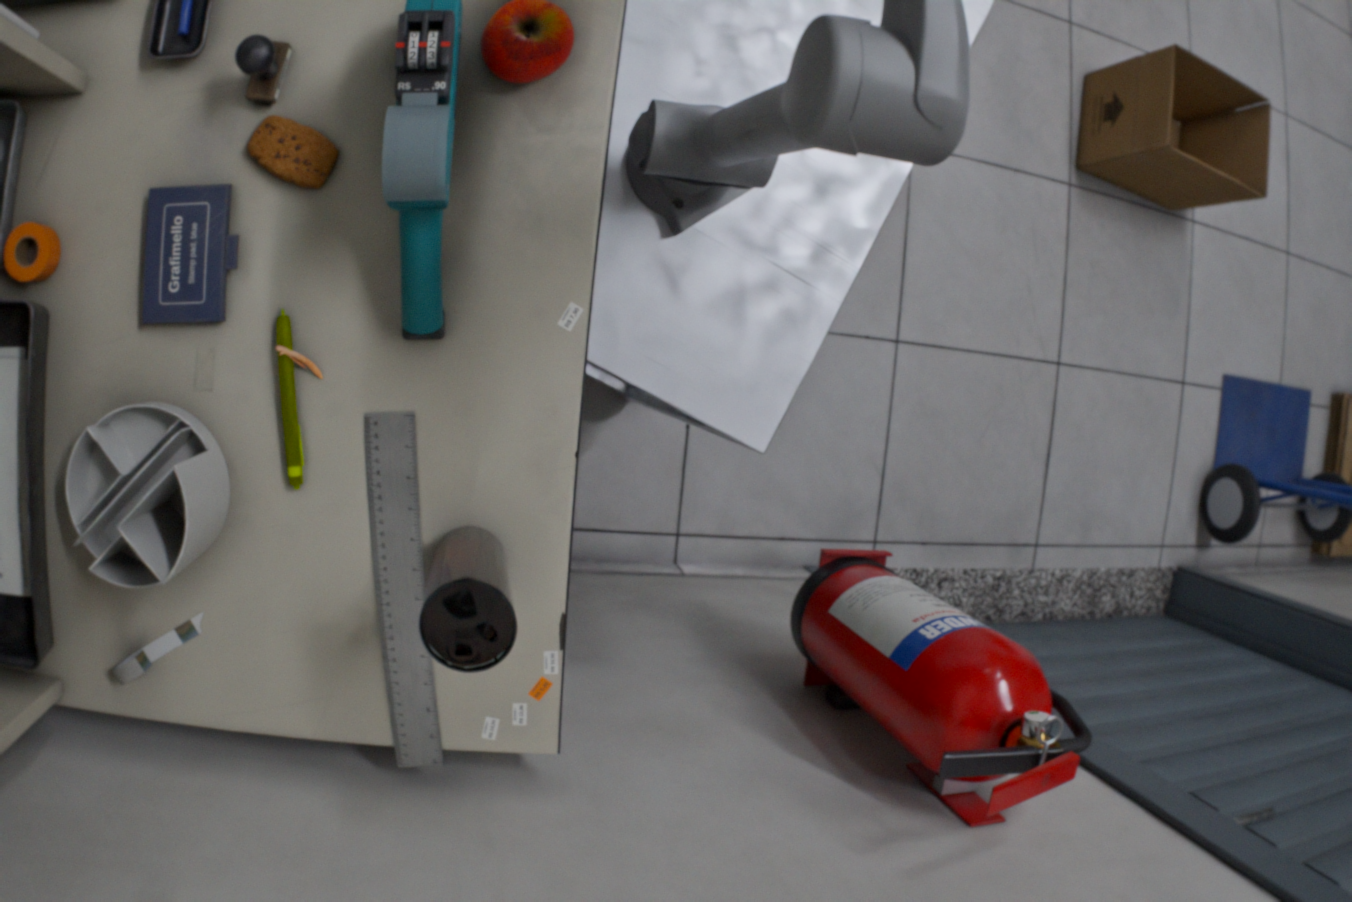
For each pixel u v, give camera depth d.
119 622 0.646
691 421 1.034
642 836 0.694
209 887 0.505
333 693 0.698
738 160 0.628
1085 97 1.784
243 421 0.658
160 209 0.609
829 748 0.909
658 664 1.138
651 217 0.832
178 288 0.621
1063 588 1.916
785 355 0.878
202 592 0.663
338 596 0.692
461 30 0.635
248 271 0.646
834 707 1.026
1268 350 2.019
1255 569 2.027
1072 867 0.654
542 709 0.743
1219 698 1.372
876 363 1.747
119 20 0.587
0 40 0.433
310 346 0.666
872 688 0.852
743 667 1.156
